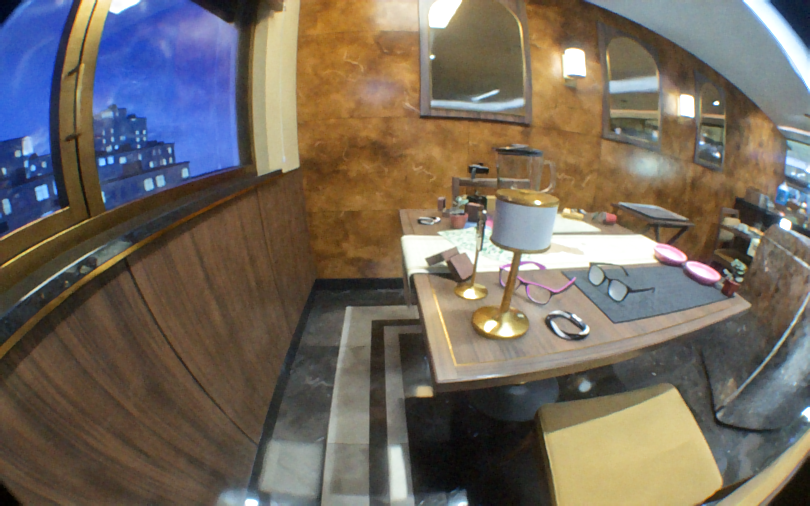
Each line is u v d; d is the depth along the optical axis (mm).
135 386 322
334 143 1455
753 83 721
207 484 380
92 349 253
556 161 1531
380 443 837
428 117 1404
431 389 1098
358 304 1733
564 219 1030
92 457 153
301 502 566
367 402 1031
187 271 550
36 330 156
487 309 464
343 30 1122
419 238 816
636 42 1026
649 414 415
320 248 1757
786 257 427
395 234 1733
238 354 745
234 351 724
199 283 596
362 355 1308
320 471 702
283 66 1043
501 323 421
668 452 291
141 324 381
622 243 794
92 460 149
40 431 92
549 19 1051
